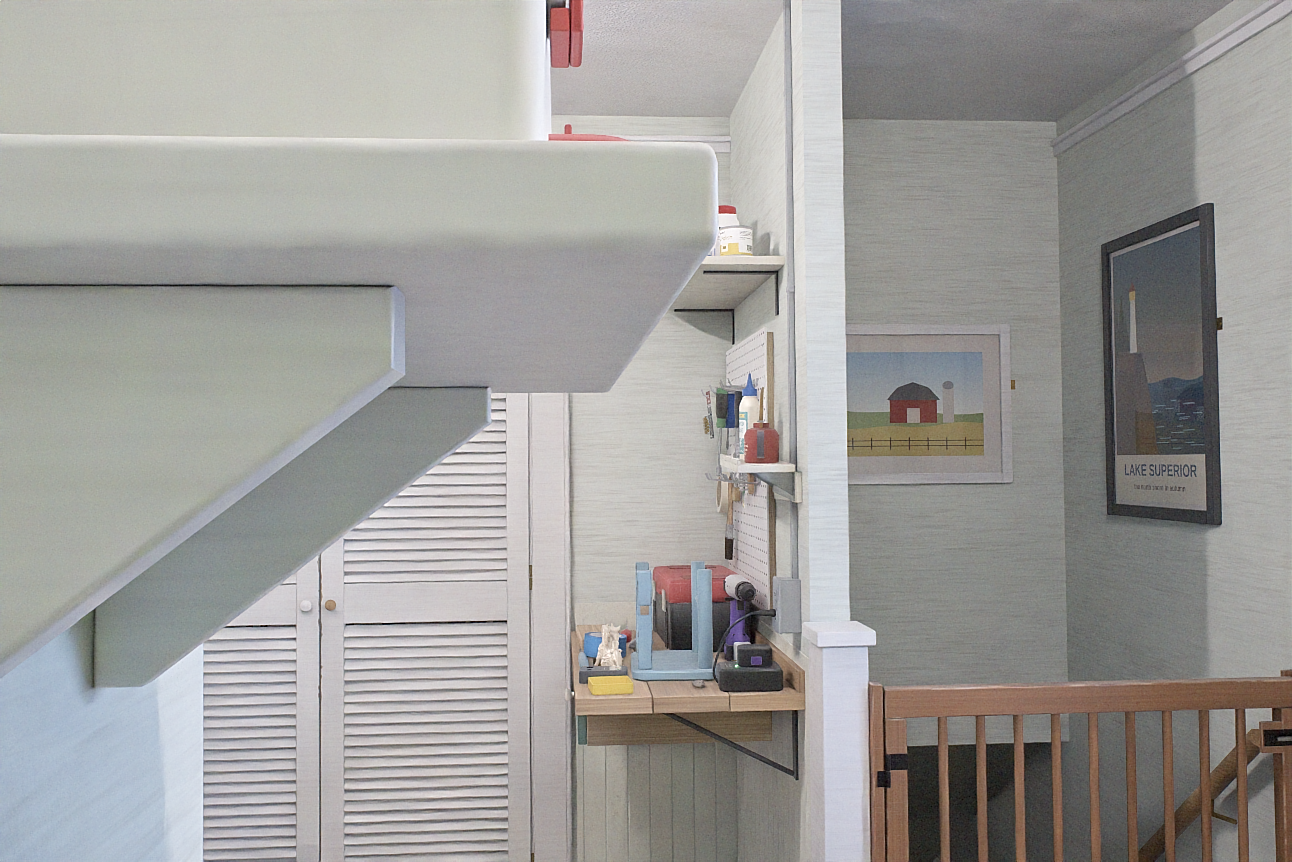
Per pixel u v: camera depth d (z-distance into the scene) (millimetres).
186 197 156
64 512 184
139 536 185
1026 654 3321
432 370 368
